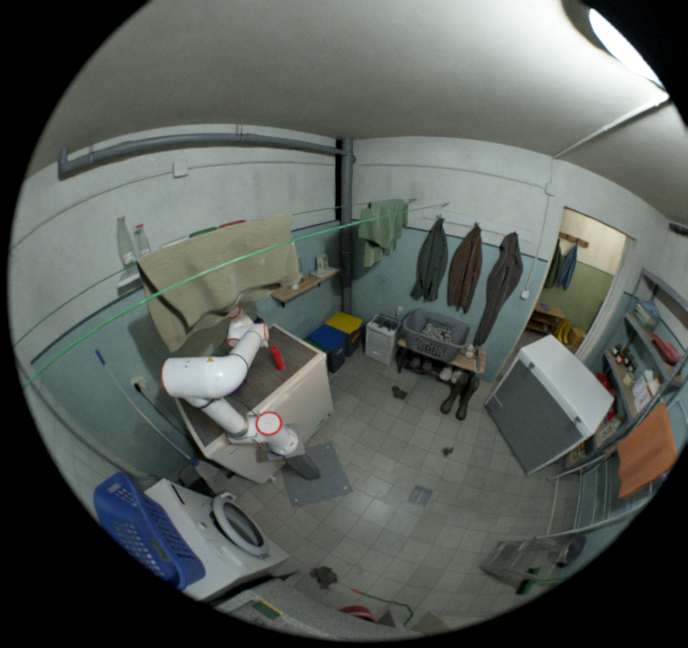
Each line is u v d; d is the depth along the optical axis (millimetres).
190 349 1007
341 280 2425
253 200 1198
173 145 590
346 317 2371
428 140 1378
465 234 1556
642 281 615
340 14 174
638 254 607
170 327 361
